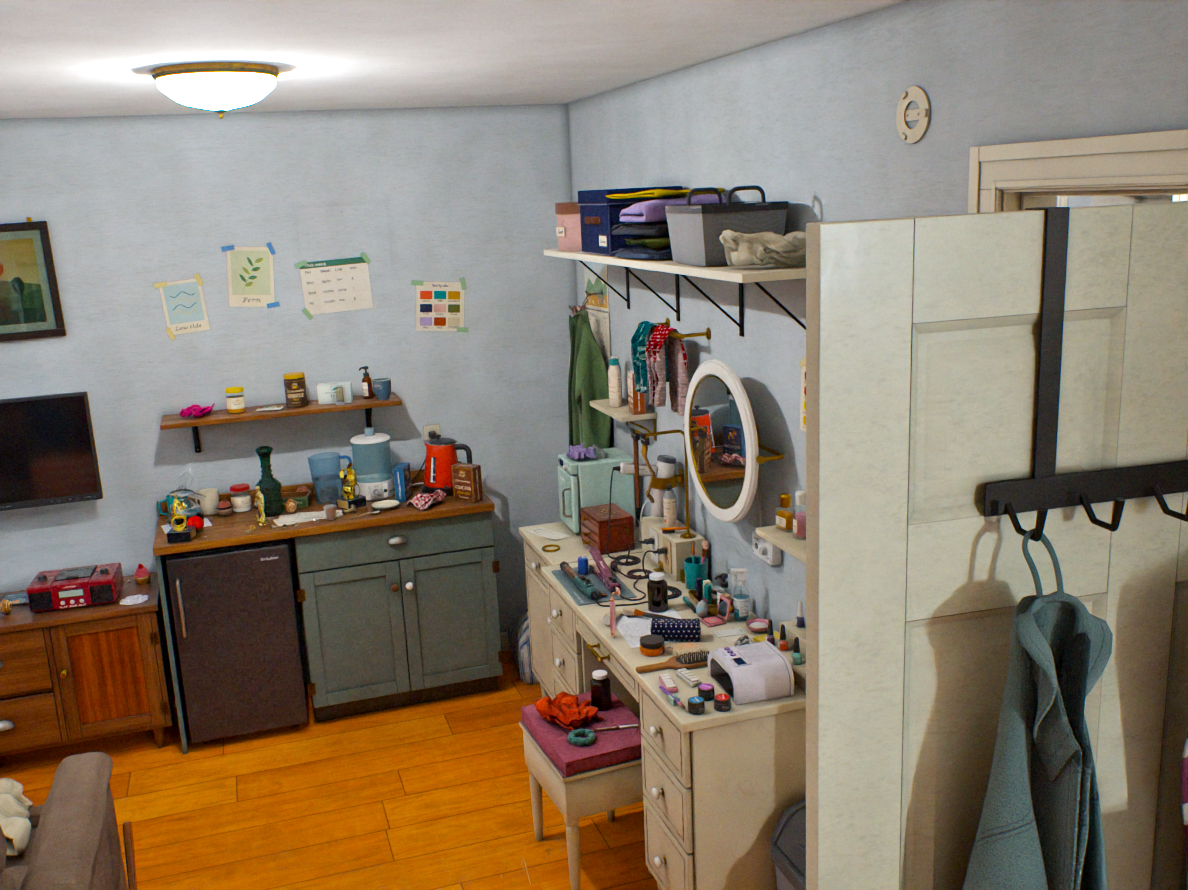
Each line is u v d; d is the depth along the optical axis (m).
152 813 3.914
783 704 2.848
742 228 2.890
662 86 3.725
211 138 4.325
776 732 2.873
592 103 4.418
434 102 4.320
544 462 5.029
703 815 2.858
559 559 4.051
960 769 1.368
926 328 1.227
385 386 4.545
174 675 4.251
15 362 4.282
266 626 4.304
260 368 4.564
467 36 2.588
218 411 4.505
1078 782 1.200
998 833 1.255
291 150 4.423
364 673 4.491
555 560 4.042
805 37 2.814
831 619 1.275
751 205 2.874
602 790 3.270
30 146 4.143
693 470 3.542
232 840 3.722
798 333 3.027
